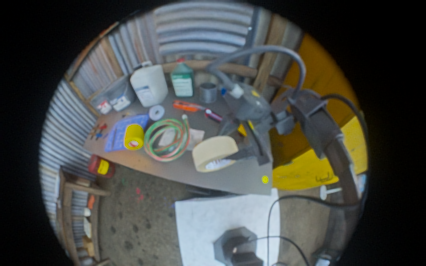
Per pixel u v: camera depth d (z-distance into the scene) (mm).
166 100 483
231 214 360
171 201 1040
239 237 304
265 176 329
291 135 321
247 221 346
